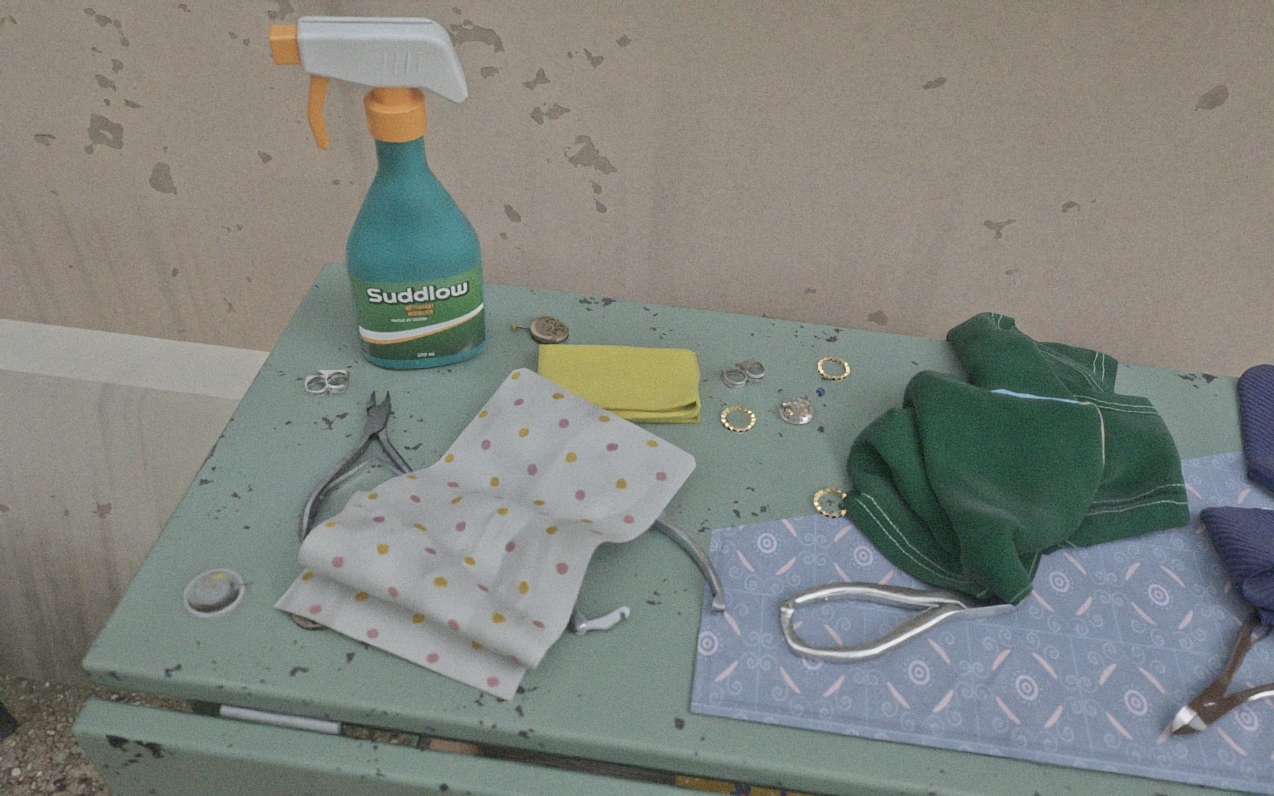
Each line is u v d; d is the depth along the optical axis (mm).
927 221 850
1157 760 507
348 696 511
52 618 1229
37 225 972
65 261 997
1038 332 909
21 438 1069
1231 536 591
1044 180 813
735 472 633
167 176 916
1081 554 601
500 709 511
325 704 510
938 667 539
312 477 611
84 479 1092
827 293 910
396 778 506
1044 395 660
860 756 504
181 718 521
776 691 524
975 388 626
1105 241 842
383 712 509
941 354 724
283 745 514
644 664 534
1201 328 885
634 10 765
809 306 922
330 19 545
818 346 723
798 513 613
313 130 571
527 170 866
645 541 591
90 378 1024
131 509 1109
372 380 673
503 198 887
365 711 510
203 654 523
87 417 1042
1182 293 865
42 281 1018
